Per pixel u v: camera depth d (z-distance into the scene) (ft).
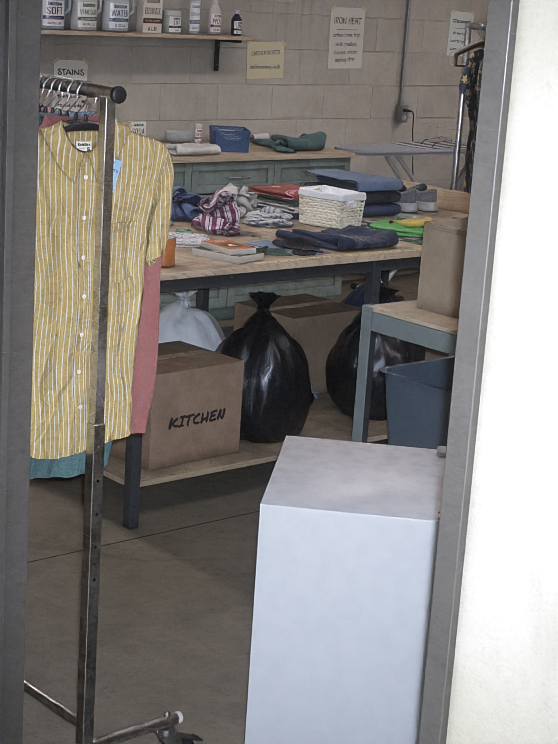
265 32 29.733
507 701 6.064
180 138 28.188
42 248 10.586
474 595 6.133
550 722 5.909
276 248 18.601
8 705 9.697
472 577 6.130
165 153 11.073
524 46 5.633
